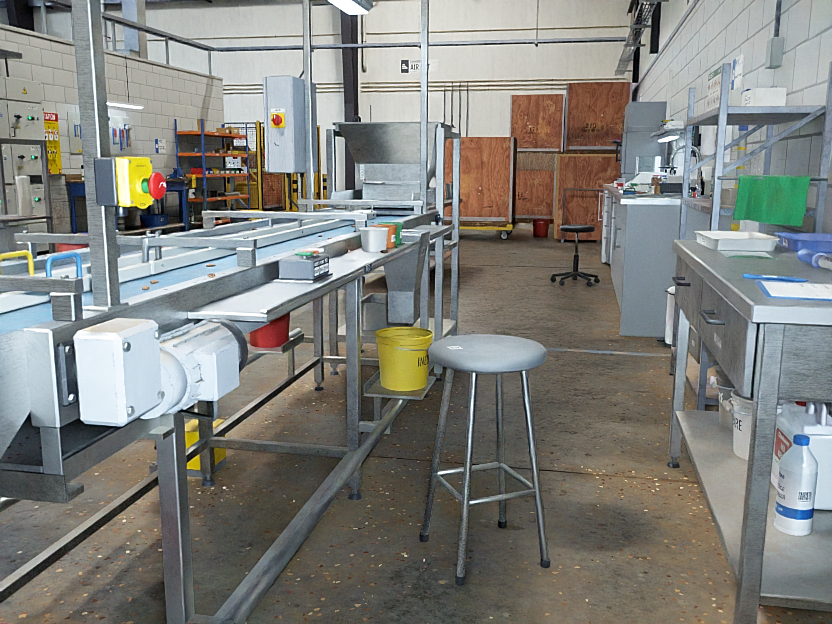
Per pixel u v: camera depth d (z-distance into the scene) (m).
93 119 1.160
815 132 3.349
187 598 1.498
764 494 1.645
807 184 3.046
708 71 6.352
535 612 2.027
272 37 20.182
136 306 1.274
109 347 1.047
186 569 1.489
